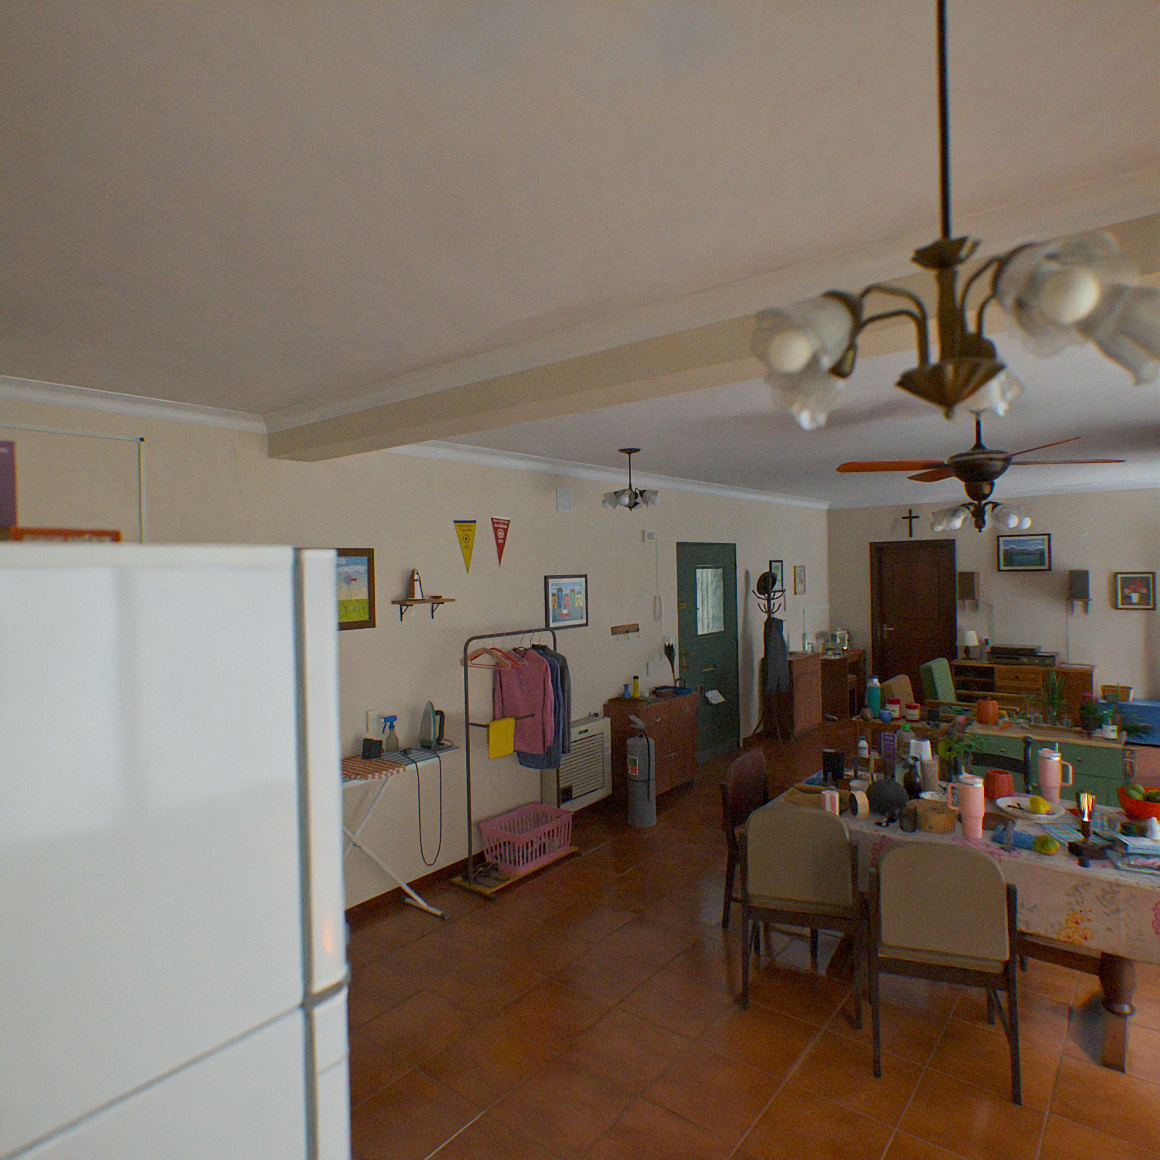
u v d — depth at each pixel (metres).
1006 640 8.373
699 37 1.079
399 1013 3.153
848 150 1.384
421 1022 3.086
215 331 2.330
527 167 1.418
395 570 4.263
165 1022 0.757
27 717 0.670
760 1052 2.849
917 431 4.428
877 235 1.748
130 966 0.733
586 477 5.656
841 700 8.893
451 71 1.140
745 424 4.084
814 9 1.029
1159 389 3.446
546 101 1.219
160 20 1.022
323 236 1.689
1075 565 7.957
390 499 4.243
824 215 1.641
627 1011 3.130
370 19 1.029
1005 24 1.066
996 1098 2.579
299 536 3.797
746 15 1.037
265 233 1.668
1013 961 2.581
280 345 2.488
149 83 1.152
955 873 2.623
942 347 0.880
